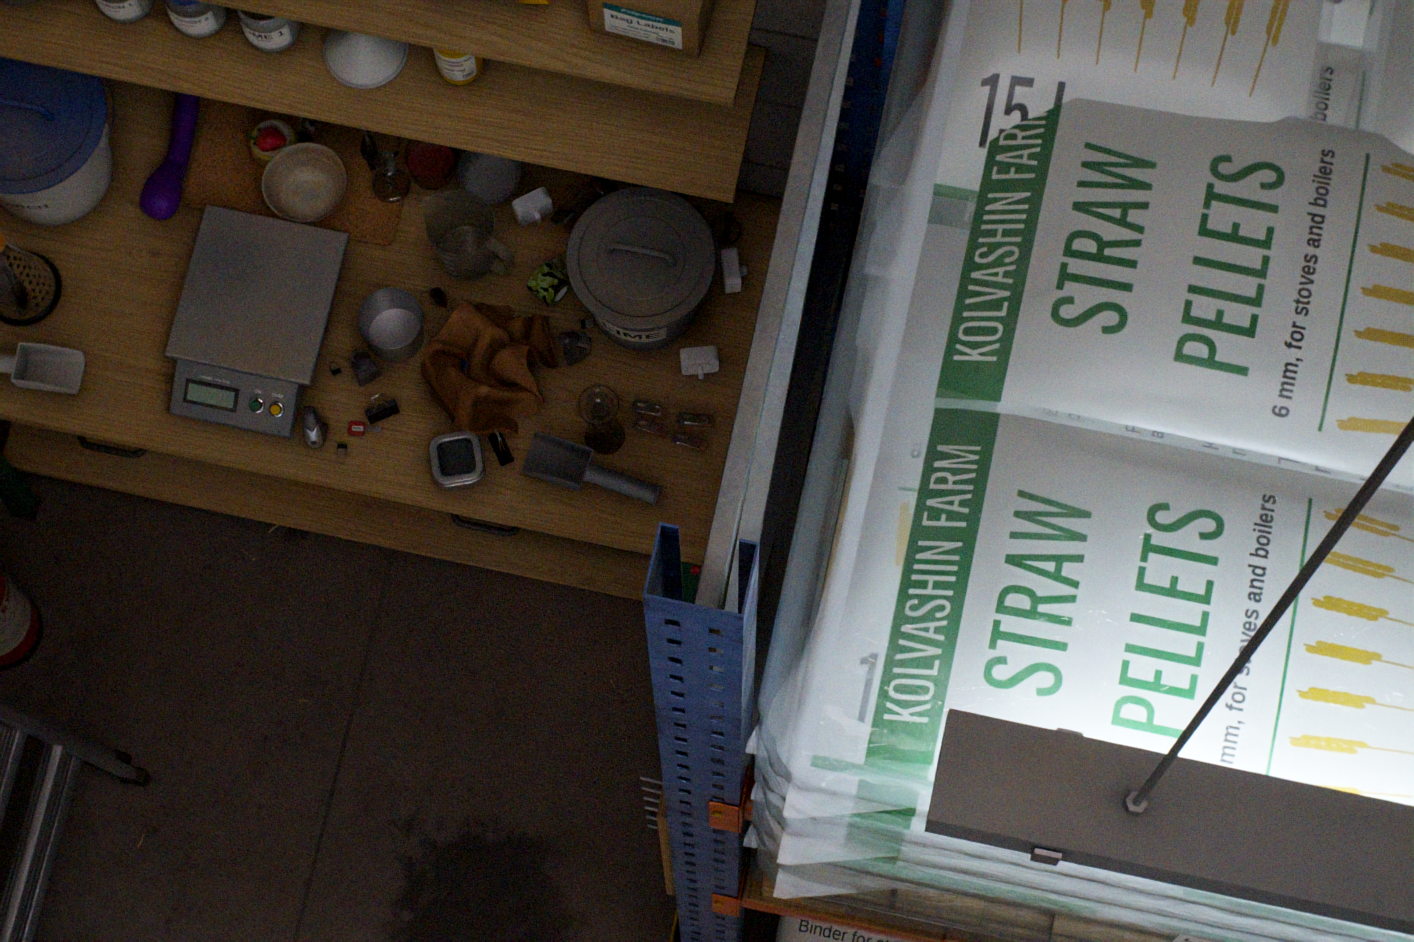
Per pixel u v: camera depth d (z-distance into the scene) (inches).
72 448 214.45
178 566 219.62
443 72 167.32
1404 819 93.20
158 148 191.63
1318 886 92.61
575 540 212.48
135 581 219.31
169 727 216.23
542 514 184.73
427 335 188.04
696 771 130.05
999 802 93.36
